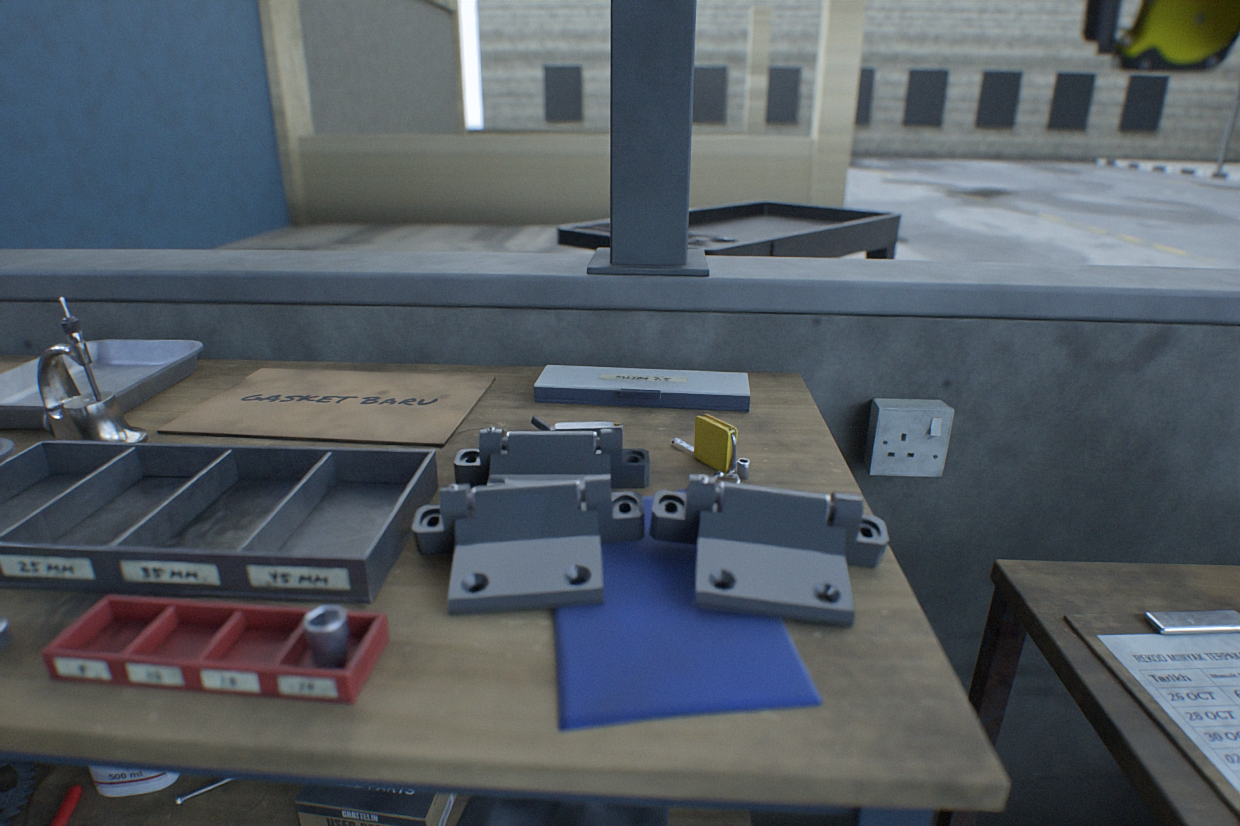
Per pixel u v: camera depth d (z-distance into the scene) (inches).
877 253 97.25
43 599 16.97
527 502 18.33
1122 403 33.74
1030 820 43.68
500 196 303.19
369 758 13.05
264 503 21.11
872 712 13.98
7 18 166.11
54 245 183.45
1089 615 26.20
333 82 338.48
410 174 301.90
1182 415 33.78
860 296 32.49
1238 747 20.42
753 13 513.44
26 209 174.19
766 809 14.29
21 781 36.59
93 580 17.11
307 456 22.12
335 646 14.59
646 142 31.90
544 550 17.79
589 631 16.07
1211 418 33.75
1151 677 23.16
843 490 22.44
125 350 32.90
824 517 17.87
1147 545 36.38
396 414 27.53
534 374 32.38
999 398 34.01
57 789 36.49
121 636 15.57
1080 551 36.72
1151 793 19.72
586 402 28.97
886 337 33.26
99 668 14.25
